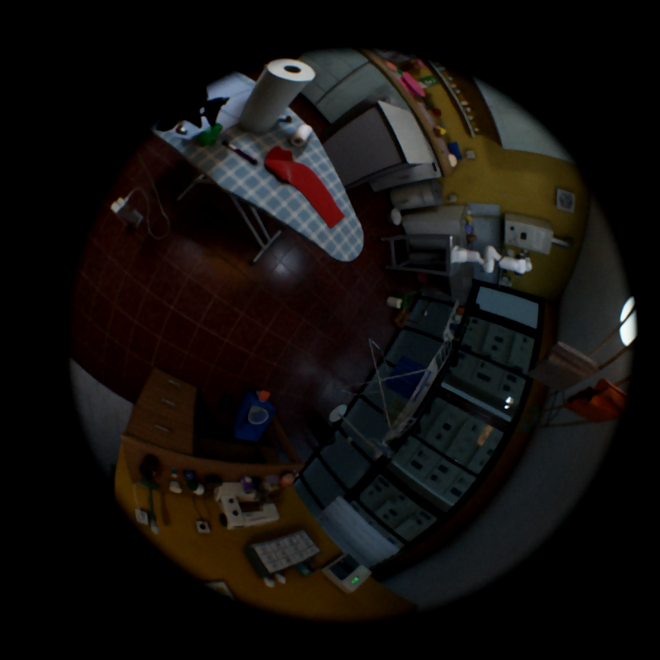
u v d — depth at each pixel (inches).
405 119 14.80
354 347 81.28
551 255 31.35
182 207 19.32
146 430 11.62
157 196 11.25
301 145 10.05
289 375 61.46
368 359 92.74
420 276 95.91
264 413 50.21
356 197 52.16
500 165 21.41
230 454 41.61
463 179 39.03
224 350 41.95
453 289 79.45
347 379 86.33
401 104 13.34
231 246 33.92
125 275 13.29
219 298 36.79
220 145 5.43
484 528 17.99
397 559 30.28
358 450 80.14
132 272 15.00
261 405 47.05
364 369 93.55
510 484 26.36
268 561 9.88
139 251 14.79
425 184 45.46
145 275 18.67
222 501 17.33
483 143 17.96
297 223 15.23
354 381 91.16
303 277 52.33
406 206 60.52
